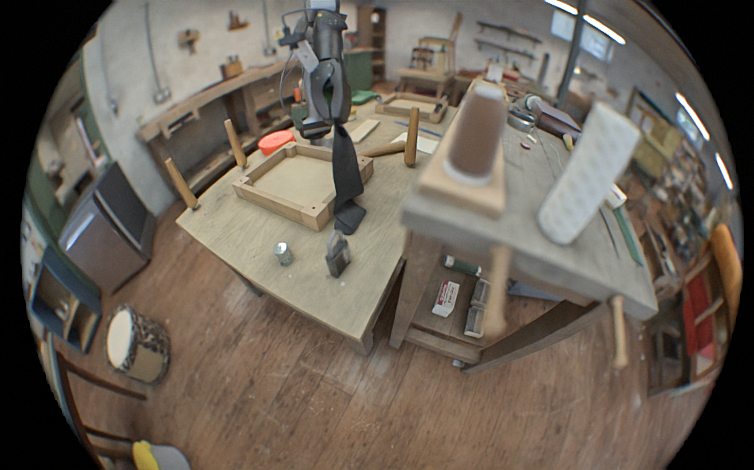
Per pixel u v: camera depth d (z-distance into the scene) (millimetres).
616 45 1165
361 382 846
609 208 272
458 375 861
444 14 2646
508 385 806
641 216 1668
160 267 1135
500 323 167
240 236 543
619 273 184
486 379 838
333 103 349
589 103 2471
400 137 901
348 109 392
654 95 1177
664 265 550
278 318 1011
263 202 586
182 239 1310
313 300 441
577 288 205
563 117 455
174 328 886
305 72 557
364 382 846
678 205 1948
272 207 581
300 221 560
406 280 438
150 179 1280
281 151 737
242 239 537
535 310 1043
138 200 1146
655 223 1702
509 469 528
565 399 700
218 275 1141
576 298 282
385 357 920
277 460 573
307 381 832
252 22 1377
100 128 525
